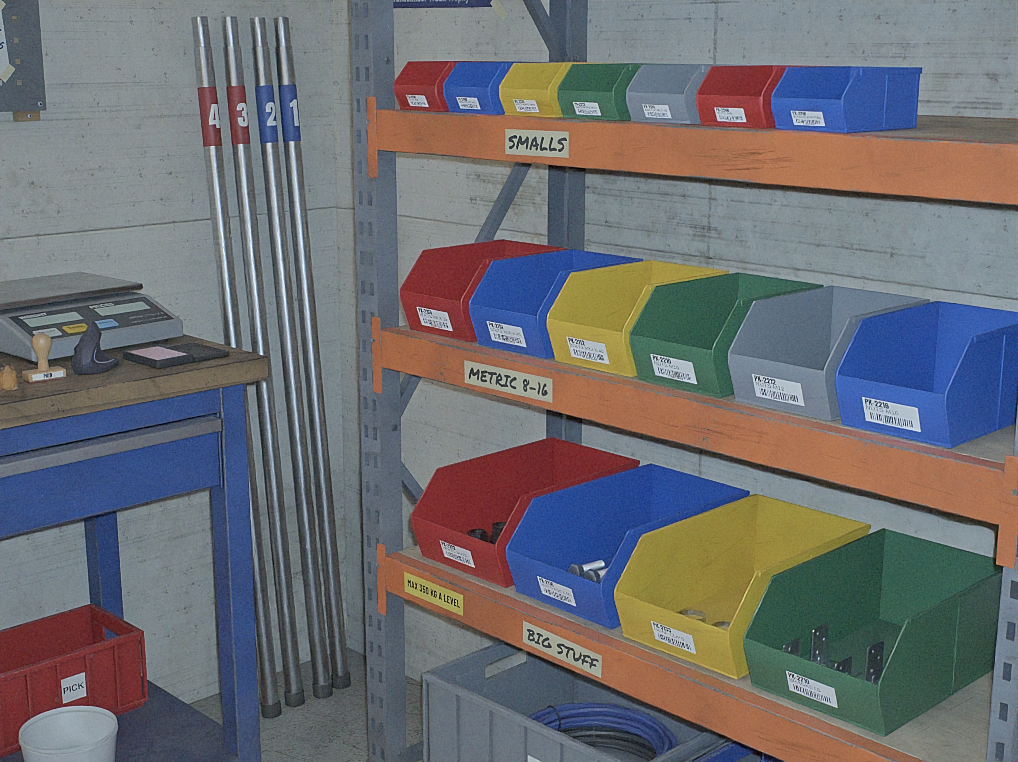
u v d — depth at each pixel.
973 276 2.118
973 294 2.125
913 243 2.181
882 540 2.148
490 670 3.096
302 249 3.088
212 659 3.208
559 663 2.178
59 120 2.736
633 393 1.974
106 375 2.300
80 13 2.728
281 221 3.038
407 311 2.345
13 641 2.757
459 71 2.192
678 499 2.446
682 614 2.192
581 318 2.153
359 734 3.050
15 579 2.839
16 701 2.583
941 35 2.092
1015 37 2.011
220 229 2.941
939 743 1.804
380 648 2.570
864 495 2.321
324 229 3.217
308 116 3.134
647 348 1.968
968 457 1.638
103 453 2.256
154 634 3.089
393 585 2.456
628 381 2.004
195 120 2.941
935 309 1.888
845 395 1.749
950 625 1.896
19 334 2.359
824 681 1.850
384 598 2.478
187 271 2.990
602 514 2.411
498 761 2.418
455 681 2.563
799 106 1.727
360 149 2.324
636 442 2.670
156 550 3.056
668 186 2.513
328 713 3.145
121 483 2.318
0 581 2.817
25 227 2.726
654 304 2.008
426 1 2.885
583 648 2.133
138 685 2.764
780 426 1.800
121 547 2.995
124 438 2.281
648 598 2.152
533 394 2.120
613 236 2.627
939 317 1.896
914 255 2.183
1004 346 1.722
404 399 2.459
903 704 1.840
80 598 2.948
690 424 1.908
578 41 2.577
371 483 2.454
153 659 3.099
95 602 2.908
